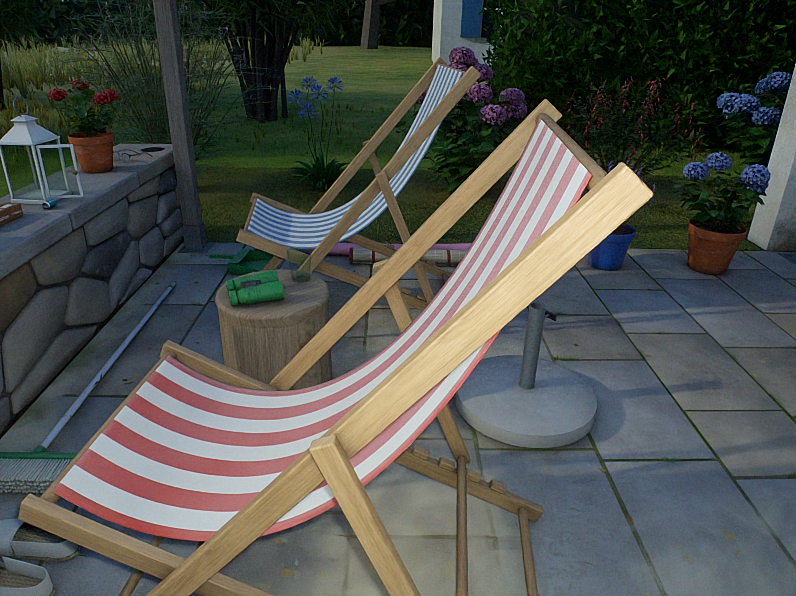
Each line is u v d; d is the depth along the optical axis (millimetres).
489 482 1535
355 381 1177
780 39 5638
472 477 1364
